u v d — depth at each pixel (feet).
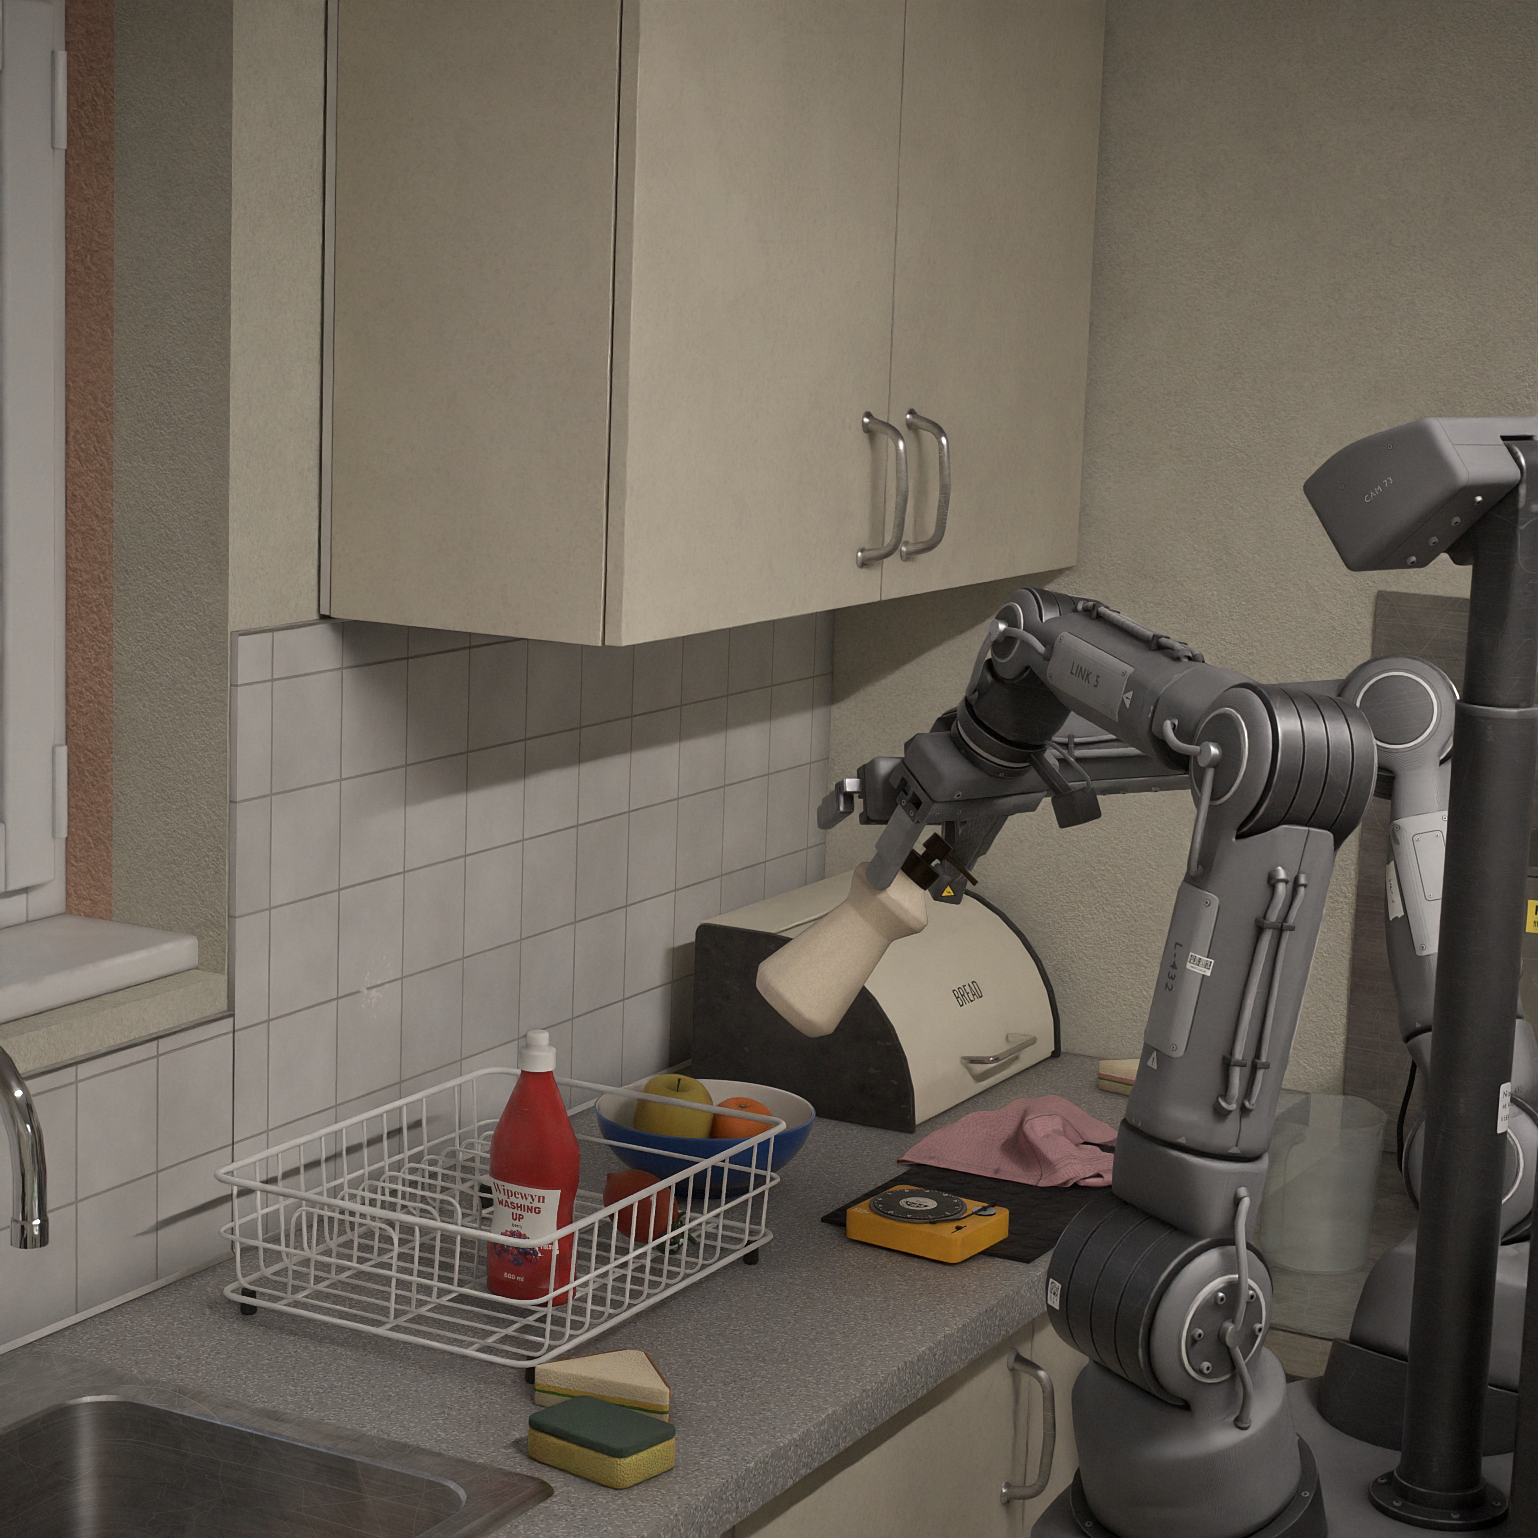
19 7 8.326
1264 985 6.121
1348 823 6.122
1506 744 6.353
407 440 8.710
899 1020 10.437
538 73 8.356
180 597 8.665
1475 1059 6.462
